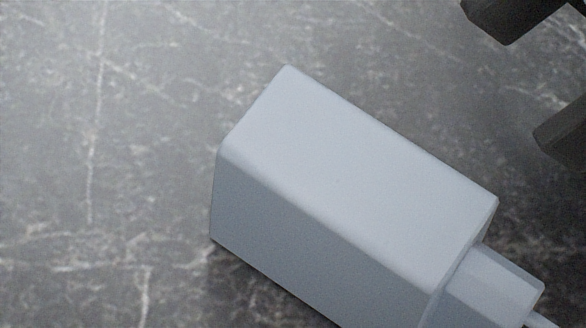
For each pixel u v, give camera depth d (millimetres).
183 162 366
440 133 375
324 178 314
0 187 359
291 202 313
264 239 334
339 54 385
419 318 314
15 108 370
